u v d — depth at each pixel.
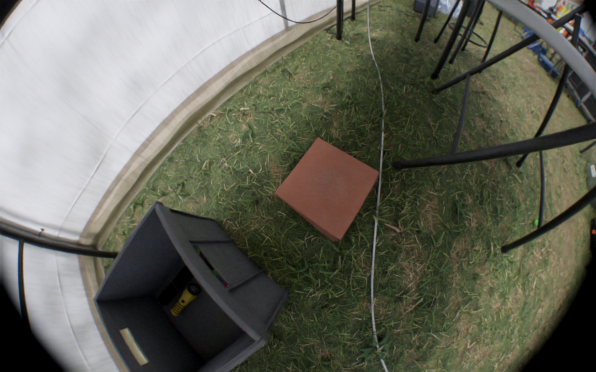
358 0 0.992
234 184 0.454
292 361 0.192
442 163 0.265
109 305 0.137
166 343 0.165
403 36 0.780
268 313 0.188
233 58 0.609
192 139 0.573
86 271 0.240
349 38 0.798
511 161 0.305
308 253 0.350
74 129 0.239
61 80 0.161
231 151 0.532
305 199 0.395
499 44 0.734
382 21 0.909
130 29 0.270
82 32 0.160
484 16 1.179
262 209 0.422
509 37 0.850
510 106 0.421
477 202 0.304
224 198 0.452
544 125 0.154
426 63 0.630
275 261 0.349
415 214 0.345
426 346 0.144
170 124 0.539
